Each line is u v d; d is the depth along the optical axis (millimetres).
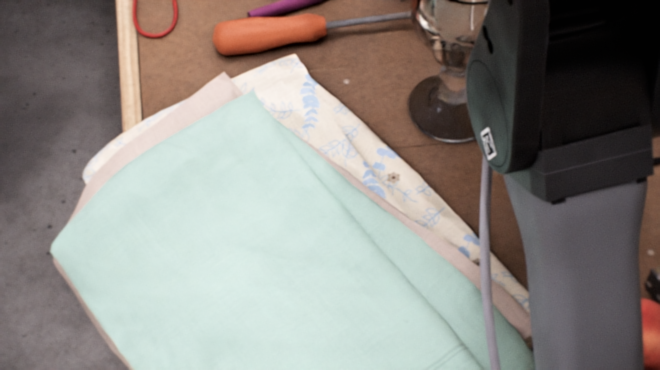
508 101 654
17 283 2127
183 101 1142
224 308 1015
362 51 1203
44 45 2419
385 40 1211
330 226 1055
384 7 1235
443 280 1031
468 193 1113
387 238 1054
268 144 1088
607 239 704
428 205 1094
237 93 1134
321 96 1153
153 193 1060
